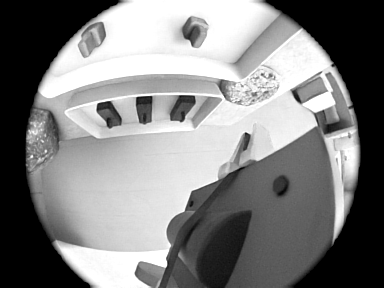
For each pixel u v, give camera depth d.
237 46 0.077
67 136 0.191
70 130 0.171
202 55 0.091
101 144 0.318
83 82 0.063
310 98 0.549
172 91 0.119
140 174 0.342
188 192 0.373
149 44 0.068
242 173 0.059
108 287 0.199
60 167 0.254
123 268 0.258
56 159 0.250
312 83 0.486
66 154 0.270
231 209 0.053
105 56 0.063
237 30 0.058
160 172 0.360
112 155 0.325
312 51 0.053
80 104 0.089
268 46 0.059
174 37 0.066
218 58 0.095
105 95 0.099
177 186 0.367
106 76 0.070
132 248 0.291
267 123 0.518
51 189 0.223
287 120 0.589
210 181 0.397
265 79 0.110
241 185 0.055
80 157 0.289
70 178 0.265
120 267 0.255
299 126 0.639
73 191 0.262
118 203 0.309
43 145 0.080
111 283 0.214
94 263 0.221
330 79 0.683
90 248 0.237
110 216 0.293
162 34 0.061
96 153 0.310
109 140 0.328
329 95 0.415
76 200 0.261
